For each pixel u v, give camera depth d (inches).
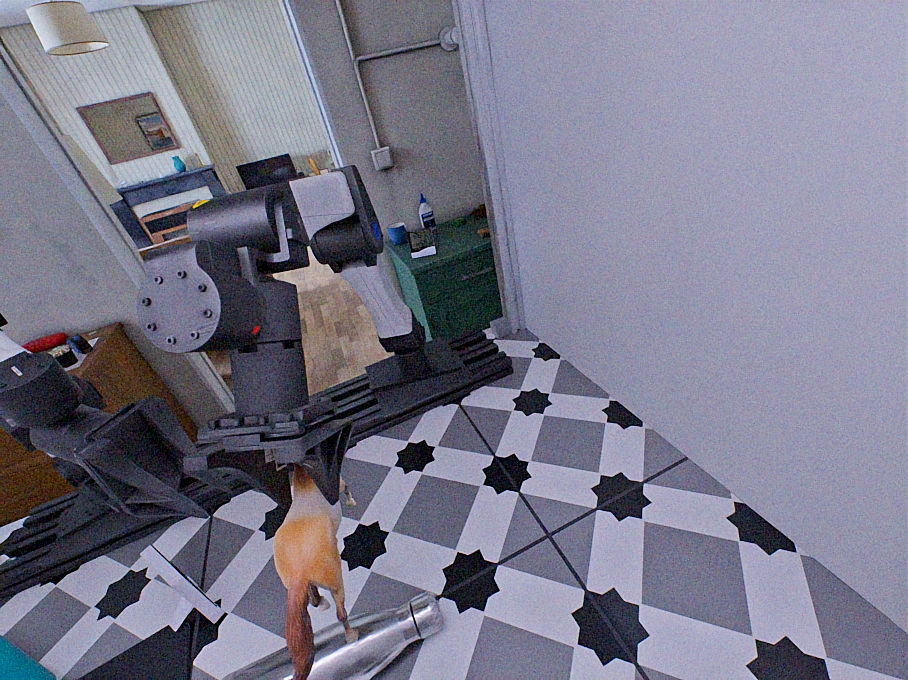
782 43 12.98
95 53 176.54
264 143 225.01
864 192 12.50
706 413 22.15
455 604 20.76
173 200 209.36
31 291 59.88
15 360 16.06
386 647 18.02
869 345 13.90
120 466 15.18
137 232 208.08
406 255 67.64
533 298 36.50
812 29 12.19
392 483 27.93
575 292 29.72
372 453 30.64
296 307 13.58
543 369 34.73
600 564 20.94
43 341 60.95
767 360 17.62
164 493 15.81
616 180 21.82
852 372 14.70
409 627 18.52
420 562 22.94
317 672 17.26
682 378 22.85
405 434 31.60
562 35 21.49
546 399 31.67
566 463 26.43
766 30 13.24
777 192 14.75
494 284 69.72
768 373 17.81
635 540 21.58
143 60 183.03
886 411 14.17
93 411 17.55
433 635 19.80
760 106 14.22
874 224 12.56
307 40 59.04
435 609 18.88
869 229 12.72
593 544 21.84
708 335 20.04
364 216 21.54
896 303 12.79
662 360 23.82
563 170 25.68
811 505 18.30
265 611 22.41
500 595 20.68
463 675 18.25
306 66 63.48
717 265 18.13
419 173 73.20
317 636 18.38
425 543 23.82
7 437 51.35
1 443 51.40
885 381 13.86
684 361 22.21
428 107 68.97
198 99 206.45
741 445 20.73
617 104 19.87
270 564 24.71
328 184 19.03
